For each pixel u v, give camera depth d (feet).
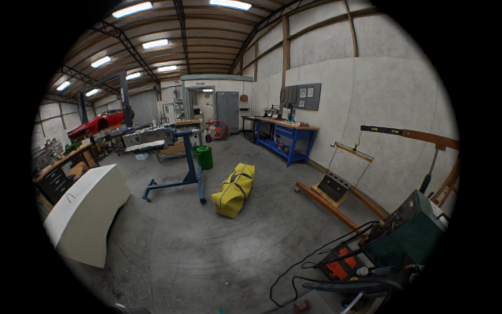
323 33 2.372
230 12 3.731
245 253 2.284
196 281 1.332
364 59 1.612
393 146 2.021
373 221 1.029
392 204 1.944
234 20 5.380
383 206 2.368
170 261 1.683
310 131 5.975
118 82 9.871
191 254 2.063
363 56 1.649
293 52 5.235
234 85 11.328
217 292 1.134
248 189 4.071
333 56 3.034
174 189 4.516
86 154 5.646
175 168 6.191
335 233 2.492
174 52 9.643
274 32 5.374
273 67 7.981
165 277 1.175
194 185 4.921
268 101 9.989
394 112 1.620
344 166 4.598
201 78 9.424
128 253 1.321
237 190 3.543
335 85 3.758
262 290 1.230
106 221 1.565
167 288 0.888
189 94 10.331
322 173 6.042
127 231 2.000
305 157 6.900
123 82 6.392
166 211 3.327
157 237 2.269
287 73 6.468
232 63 16.534
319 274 1.368
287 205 3.975
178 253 1.991
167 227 2.721
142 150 2.764
